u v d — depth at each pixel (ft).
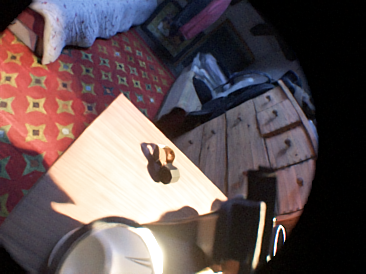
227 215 0.223
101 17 3.722
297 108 1.902
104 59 4.571
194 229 0.299
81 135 0.610
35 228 0.402
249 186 0.280
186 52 7.613
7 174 2.143
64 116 3.115
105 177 0.605
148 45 6.856
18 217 0.385
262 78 5.358
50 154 2.677
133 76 5.165
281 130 1.959
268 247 0.234
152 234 0.636
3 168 2.134
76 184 0.527
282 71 4.645
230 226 0.231
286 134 1.867
